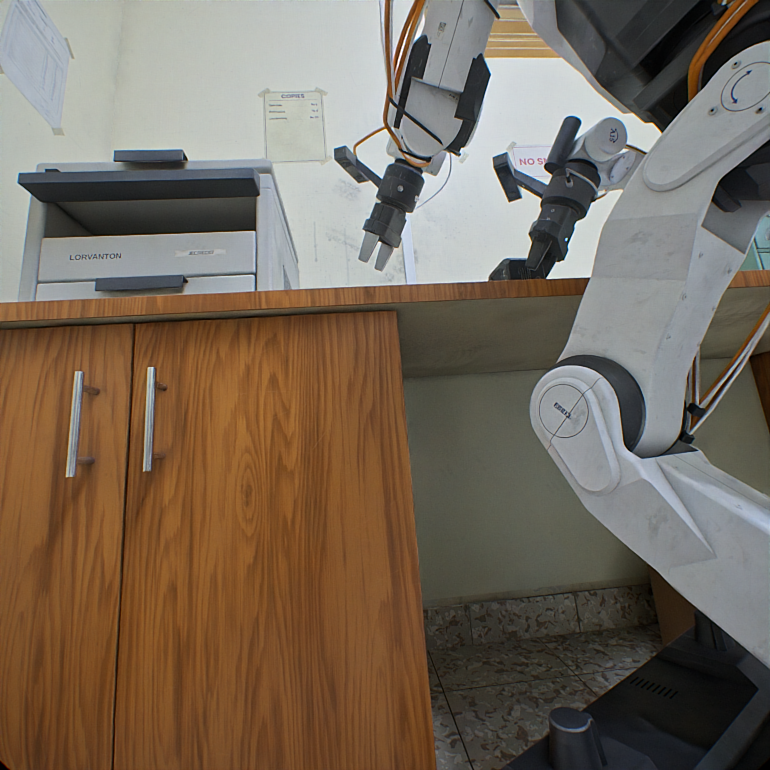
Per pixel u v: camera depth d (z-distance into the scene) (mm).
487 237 1331
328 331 602
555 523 1115
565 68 1509
